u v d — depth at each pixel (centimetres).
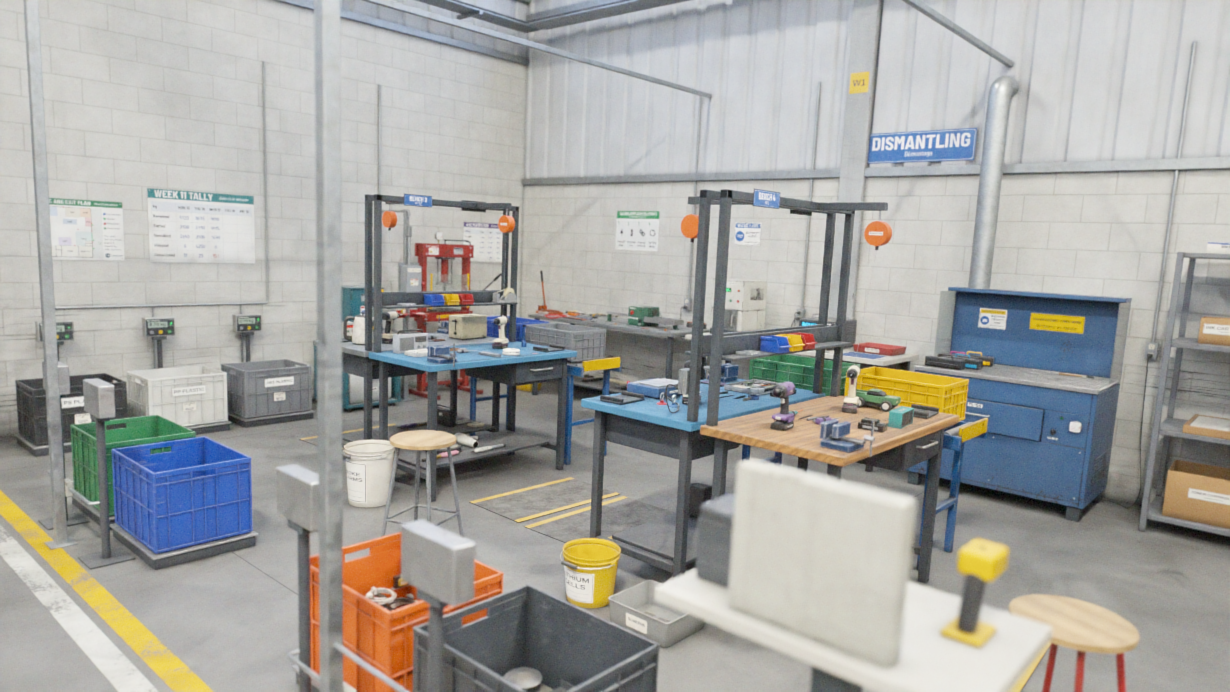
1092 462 536.1
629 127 871.7
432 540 211.0
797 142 738.7
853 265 705.7
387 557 326.4
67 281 644.9
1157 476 571.8
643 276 871.2
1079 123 587.3
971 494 589.7
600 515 422.1
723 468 366.0
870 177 694.6
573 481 576.6
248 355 745.7
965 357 609.4
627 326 794.0
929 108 657.3
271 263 765.9
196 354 725.6
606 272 906.5
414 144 865.2
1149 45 555.7
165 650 324.0
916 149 666.4
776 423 362.0
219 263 730.5
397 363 522.3
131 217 673.0
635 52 855.1
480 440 603.1
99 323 665.3
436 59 872.2
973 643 150.1
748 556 158.0
